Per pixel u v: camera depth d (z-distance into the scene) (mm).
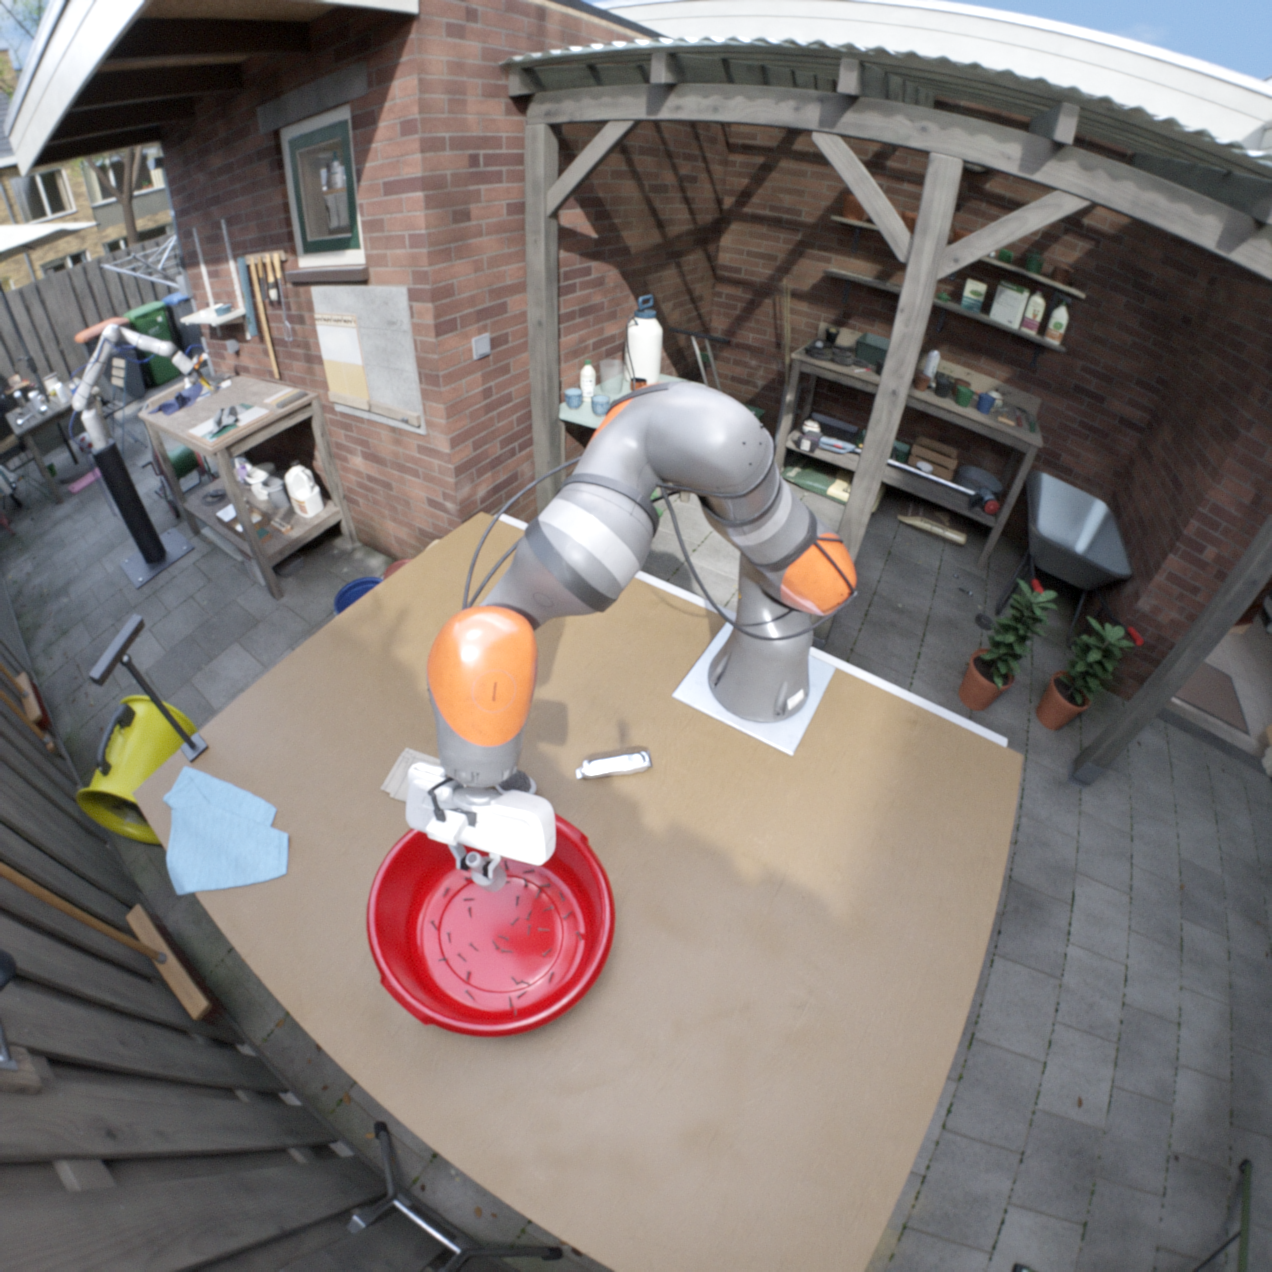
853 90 942
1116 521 2409
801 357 2737
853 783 1128
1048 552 2251
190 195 1771
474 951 849
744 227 2864
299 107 1234
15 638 1967
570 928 896
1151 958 1354
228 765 1049
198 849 895
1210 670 2430
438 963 828
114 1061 555
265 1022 1198
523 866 973
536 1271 832
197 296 2260
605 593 650
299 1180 674
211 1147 569
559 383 2360
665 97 1220
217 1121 656
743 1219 554
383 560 2690
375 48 1010
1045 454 2748
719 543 2901
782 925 914
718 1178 603
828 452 3110
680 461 663
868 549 2960
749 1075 724
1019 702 2227
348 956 813
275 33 946
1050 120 891
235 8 773
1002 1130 1049
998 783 1125
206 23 781
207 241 1925
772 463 698
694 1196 582
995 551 3073
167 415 2142
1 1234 186
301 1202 608
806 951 878
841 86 947
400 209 1376
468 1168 591
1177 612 1870
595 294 2271
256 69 1177
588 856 858
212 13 758
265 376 2347
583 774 1109
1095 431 2484
